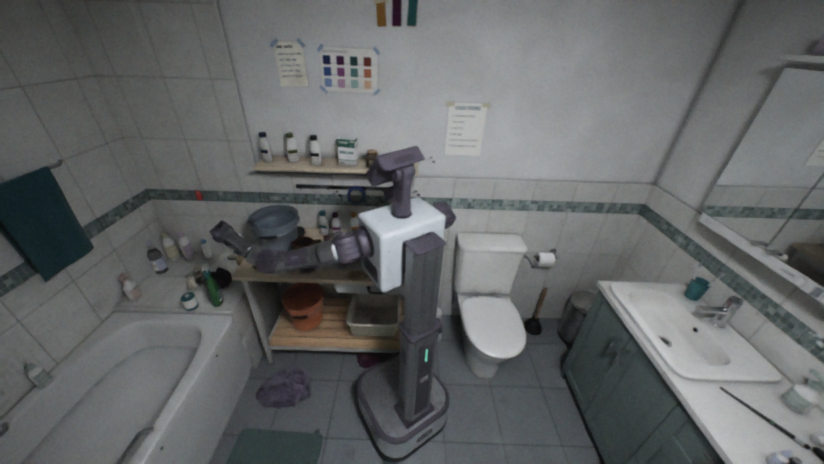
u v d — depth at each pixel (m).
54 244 1.402
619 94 1.643
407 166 1.080
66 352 1.537
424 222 1.141
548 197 1.953
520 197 1.957
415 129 1.759
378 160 1.025
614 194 1.934
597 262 2.213
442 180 1.908
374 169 1.059
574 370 1.910
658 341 1.308
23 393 1.367
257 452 1.669
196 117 1.739
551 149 1.804
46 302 1.444
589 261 2.210
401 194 1.115
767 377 1.181
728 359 1.256
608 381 1.582
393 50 1.557
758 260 1.320
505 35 1.514
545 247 2.153
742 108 1.411
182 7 1.473
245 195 1.990
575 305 2.165
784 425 1.058
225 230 1.312
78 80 1.554
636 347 1.400
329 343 2.042
